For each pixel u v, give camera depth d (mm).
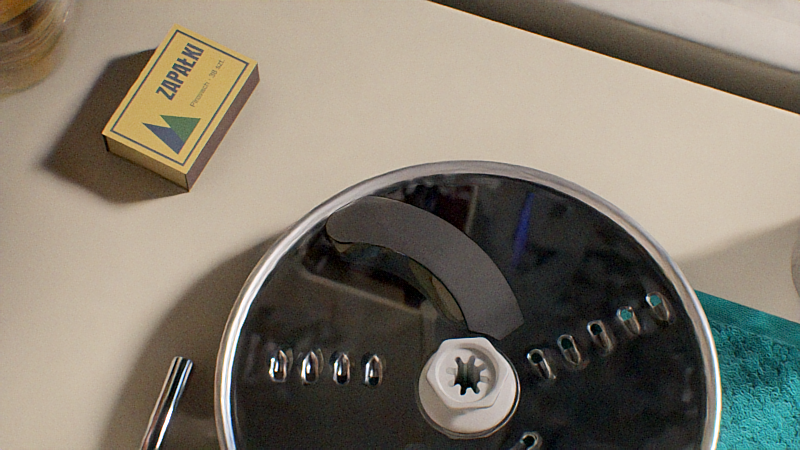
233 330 821
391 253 835
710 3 907
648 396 811
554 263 834
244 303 826
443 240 838
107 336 847
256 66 880
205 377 839
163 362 842
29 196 872
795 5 908
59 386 838
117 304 852
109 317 850
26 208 870
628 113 883
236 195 871
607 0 905
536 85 889
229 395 813
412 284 831
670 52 908
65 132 884
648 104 885
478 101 887
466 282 830
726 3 909
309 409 811
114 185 874
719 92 887
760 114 882
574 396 811
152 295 854
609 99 886
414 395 812
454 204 845
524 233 839
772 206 865
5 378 840
